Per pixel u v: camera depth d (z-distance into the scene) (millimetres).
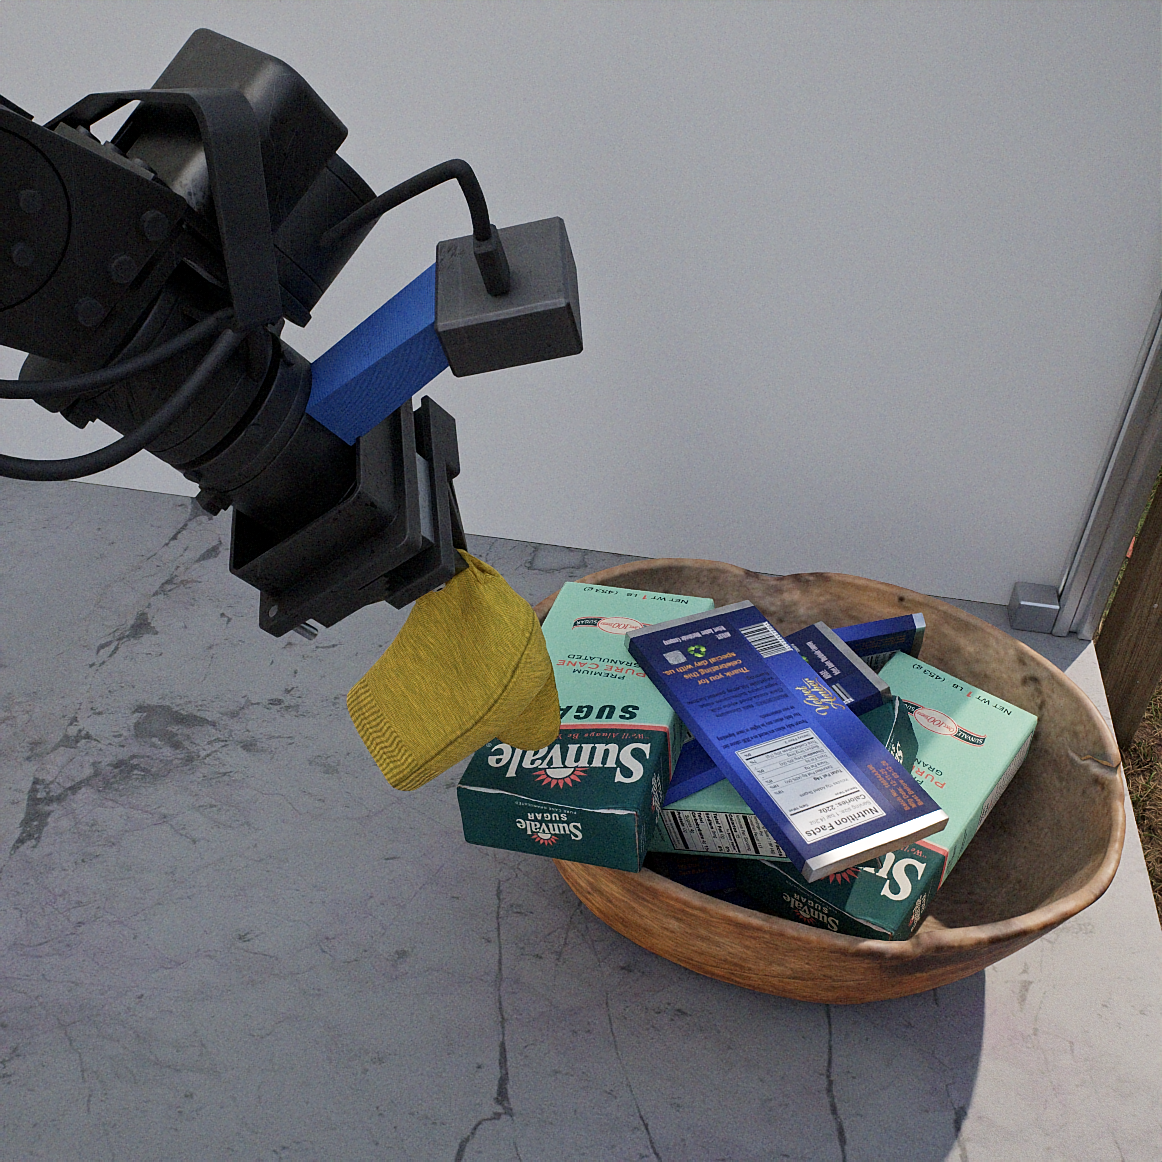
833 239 798
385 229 849
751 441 901
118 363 352
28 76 827
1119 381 823
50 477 341
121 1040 643
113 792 774
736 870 684
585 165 797
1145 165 737
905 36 717
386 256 862
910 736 651
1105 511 851
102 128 840
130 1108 614
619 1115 620
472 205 349
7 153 306
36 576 939
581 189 807
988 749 684
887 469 895
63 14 797
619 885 623
